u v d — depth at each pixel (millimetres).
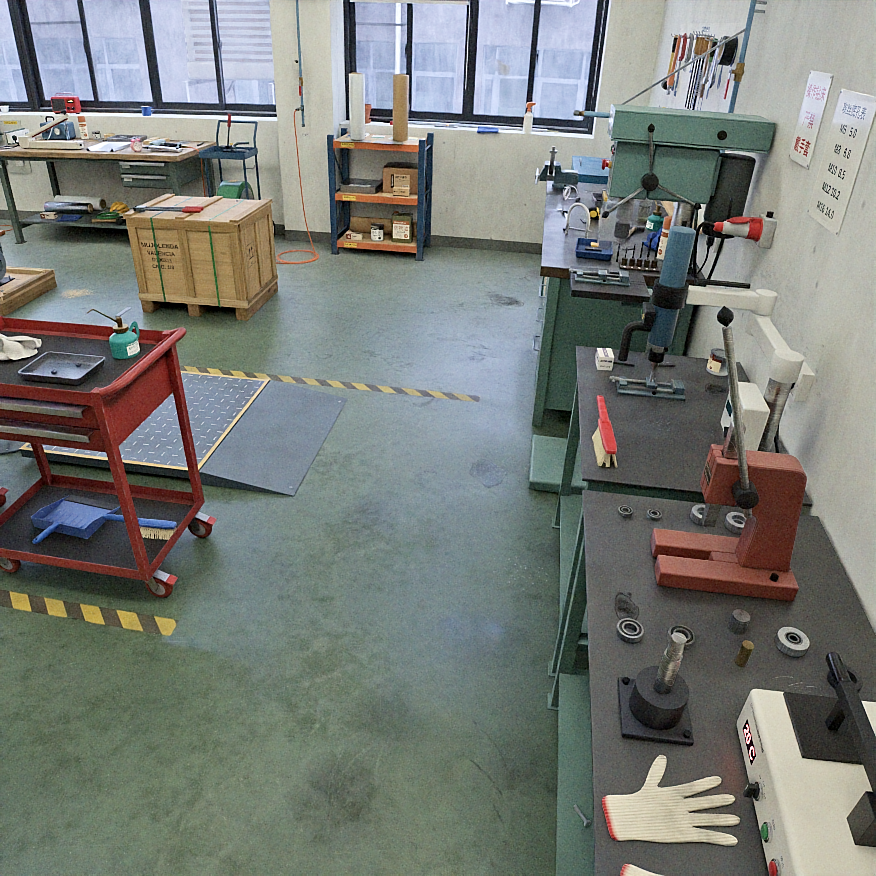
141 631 2304
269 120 5866
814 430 1765
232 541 2716
